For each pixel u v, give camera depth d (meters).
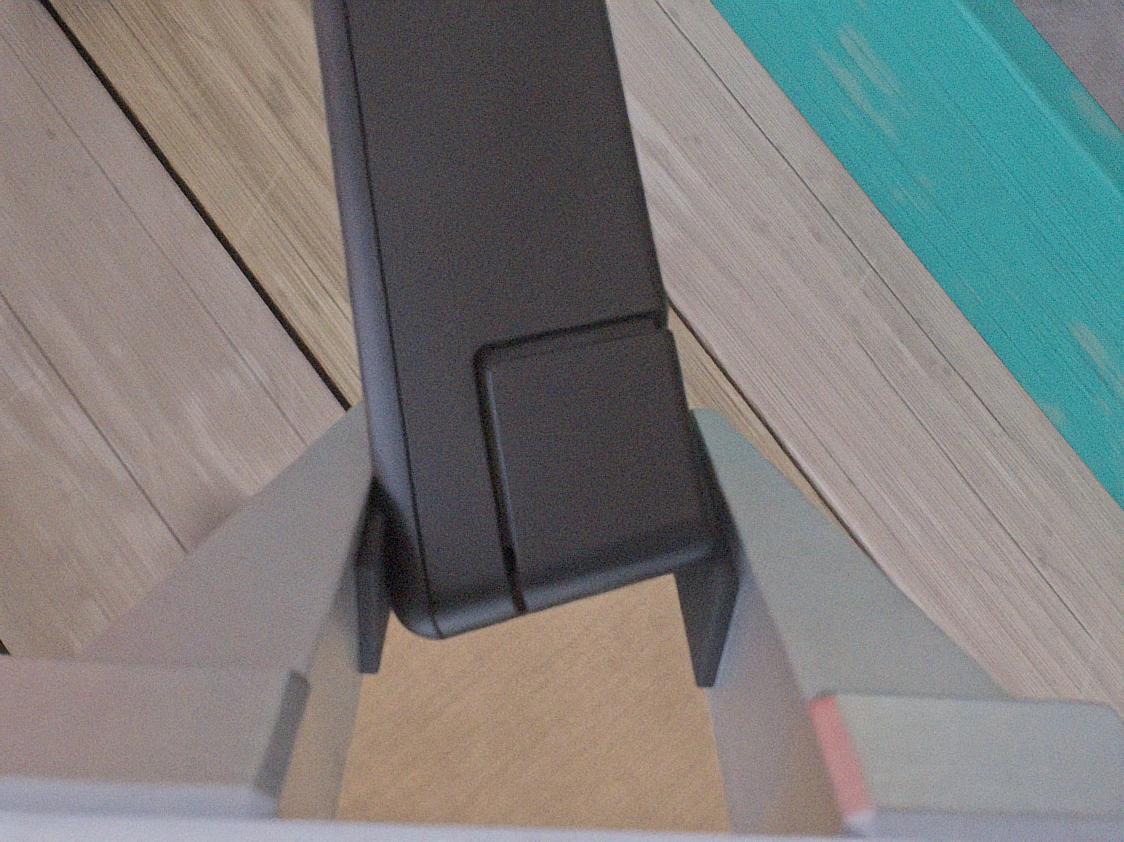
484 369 0.089
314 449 0.092
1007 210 0.331
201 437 0.293
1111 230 0.304
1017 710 0.061
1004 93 0.306
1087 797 0.055
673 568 0.084
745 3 0.373
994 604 0.346
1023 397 0.375
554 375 0.086
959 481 0.357
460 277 0.089
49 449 0.282
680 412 0.084
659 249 0.352
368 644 0.085
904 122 0.345
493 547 0.084
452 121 0.092
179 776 0.051
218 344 0.302
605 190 0.089
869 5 0.327
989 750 0.058
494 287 0.088
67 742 0.052
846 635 0.072
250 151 0.323
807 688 0.066
